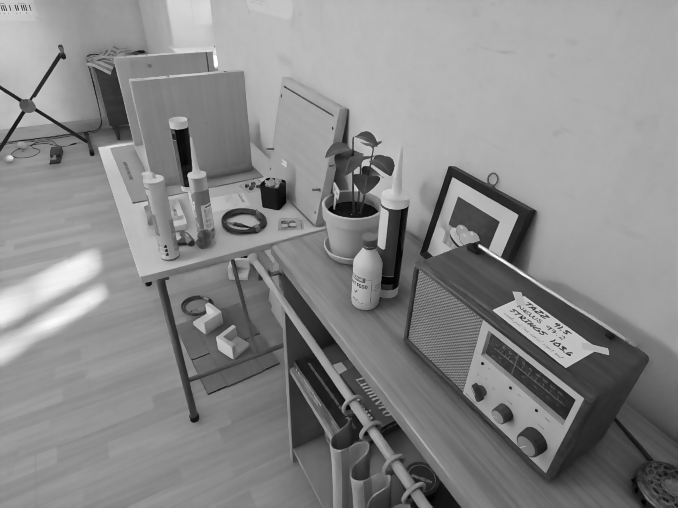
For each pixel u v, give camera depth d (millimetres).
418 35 928
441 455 621
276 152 1590
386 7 994
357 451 755
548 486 589
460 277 667
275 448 1544
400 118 1052
